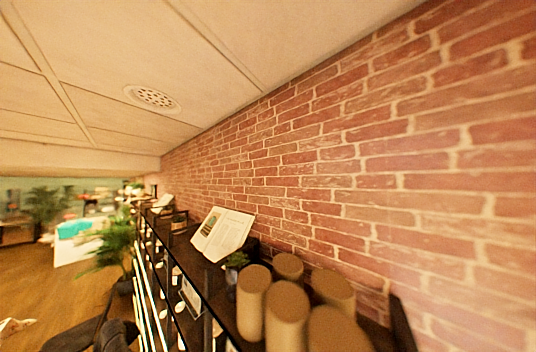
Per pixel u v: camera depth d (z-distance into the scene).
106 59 0.383
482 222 0.220
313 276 0.311
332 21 0.295
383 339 0.263
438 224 0.250
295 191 0.453
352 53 0.348
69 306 1.620
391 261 0.292
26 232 3.340
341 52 0.365
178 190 1.331
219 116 0.727
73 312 1.545
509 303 0.204
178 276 0.698
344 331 0.198
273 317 0.220
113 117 0.730
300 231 0.438
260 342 0.260
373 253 0.313
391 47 0.298
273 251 0.512
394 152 0.292
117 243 1.749
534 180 0.193
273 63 0.400
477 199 0.223
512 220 0.203
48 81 0.472
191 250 0.605
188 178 1.146
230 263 0.361
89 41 0.333
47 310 1.571
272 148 0.524
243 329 0.268
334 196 0.371
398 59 0.290
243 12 0.278
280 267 0.344
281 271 0.328
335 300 0.251
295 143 0.456
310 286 0.395
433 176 0.255
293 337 0.206
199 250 0.580
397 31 0.292
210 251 0.537
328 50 0.361
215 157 0.832
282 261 0.369
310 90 0.423
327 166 0.385
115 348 0.771
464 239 0.231
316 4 0.266
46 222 3.198
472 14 0.229
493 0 0.217
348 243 0.347
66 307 1.607
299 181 0.443
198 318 0.526
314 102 0.414
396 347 0.250
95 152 1.420
